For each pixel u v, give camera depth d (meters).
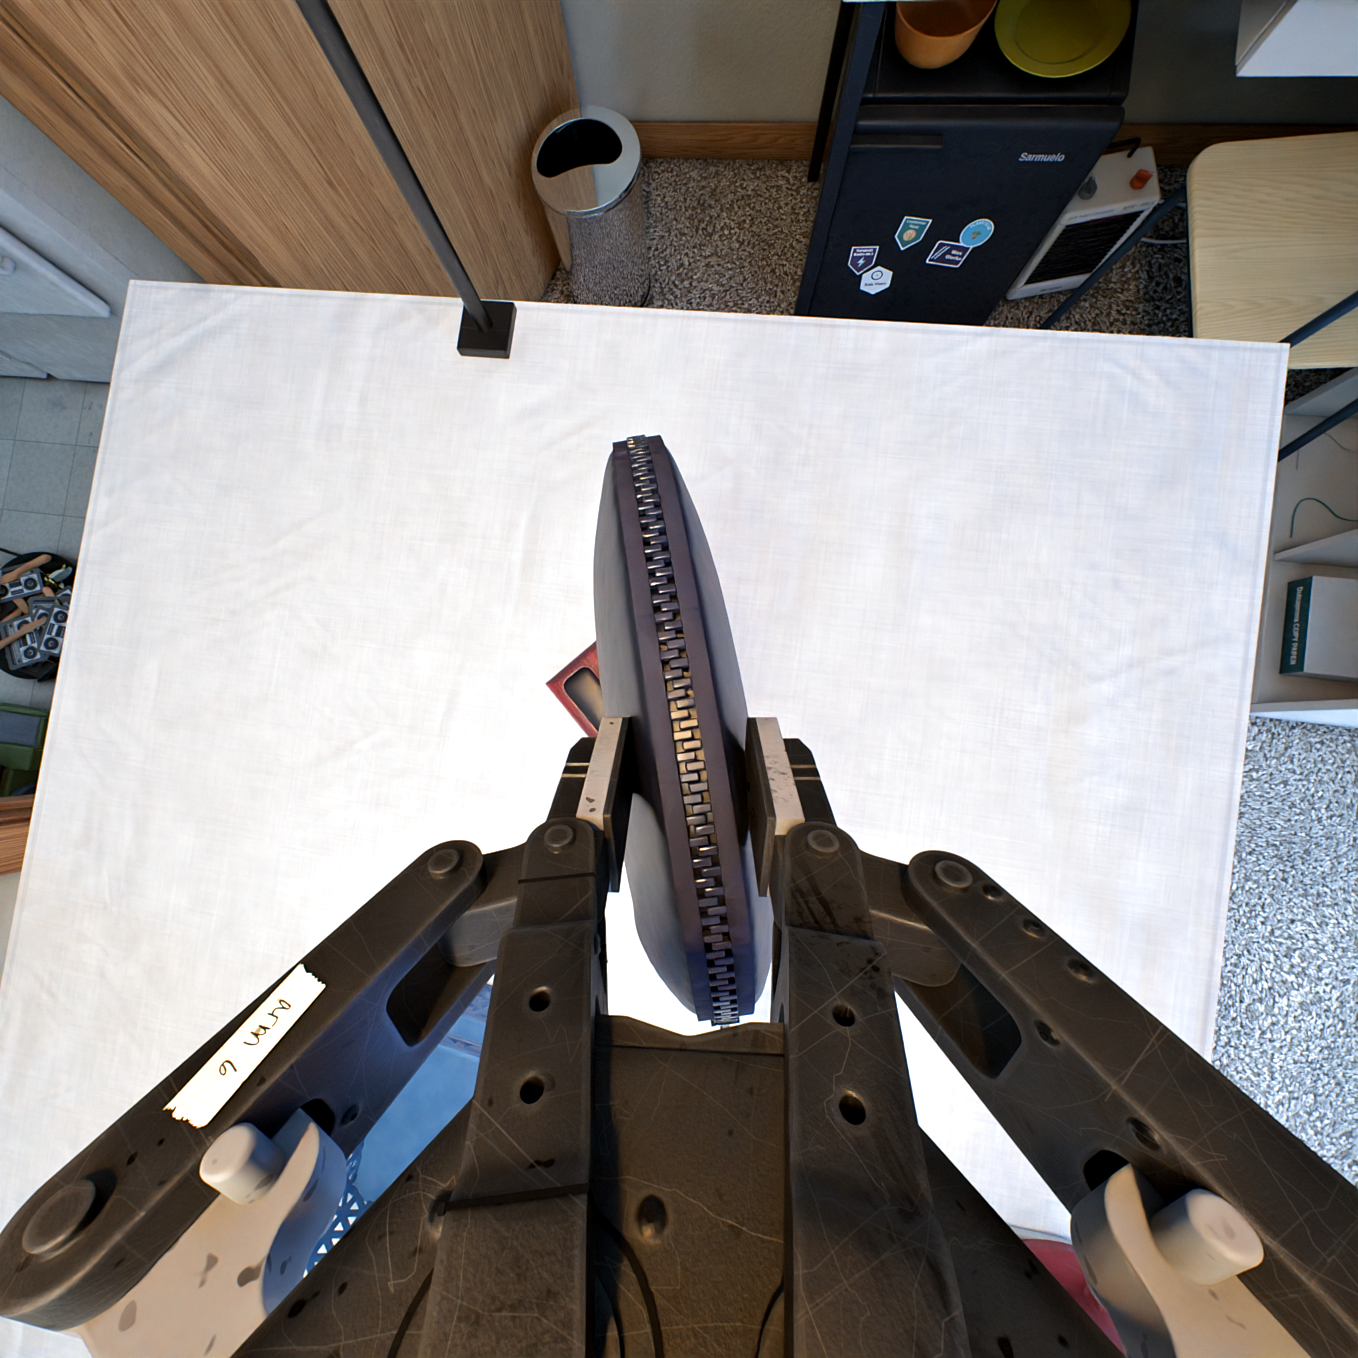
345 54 0.335
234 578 0.598
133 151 0.682
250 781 0.584
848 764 0.515
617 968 0.530
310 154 0.807
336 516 0.588
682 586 0.117
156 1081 0.579
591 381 0.563
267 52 0.709
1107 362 0.507
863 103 0.891
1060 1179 0.063
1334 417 0.956
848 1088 0.051
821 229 0.995
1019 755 0.499
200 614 0.600
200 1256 0.051
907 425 0.525
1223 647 0.484
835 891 0.077
